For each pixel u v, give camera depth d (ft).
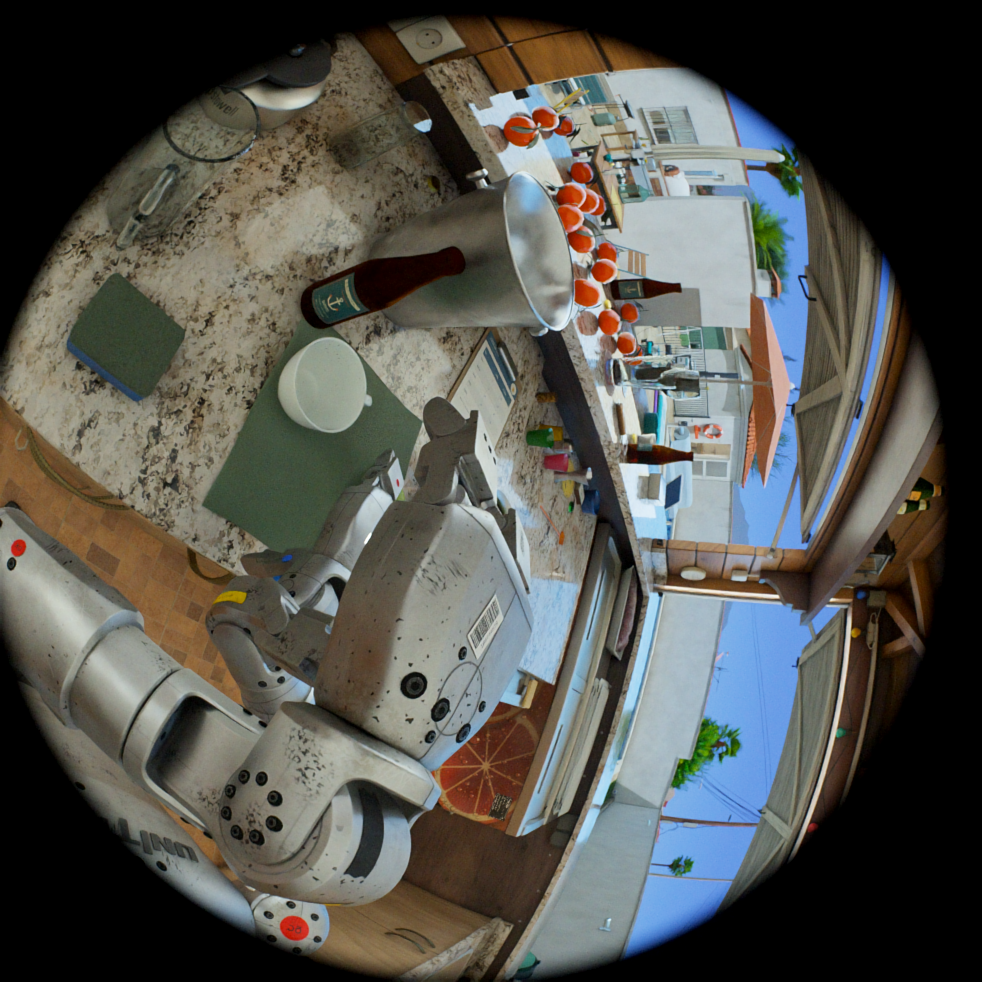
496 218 1.204
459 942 3.231
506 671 0.526
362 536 1.014
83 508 2.732
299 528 1.452
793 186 39.968
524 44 1.118
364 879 0.283
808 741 4.552
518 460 3.077
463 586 0.440
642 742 37.565
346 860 0.269
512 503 3.035
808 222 2.632
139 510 0.947
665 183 21.669
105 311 0.698
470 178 1.273
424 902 4.375
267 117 0.910
